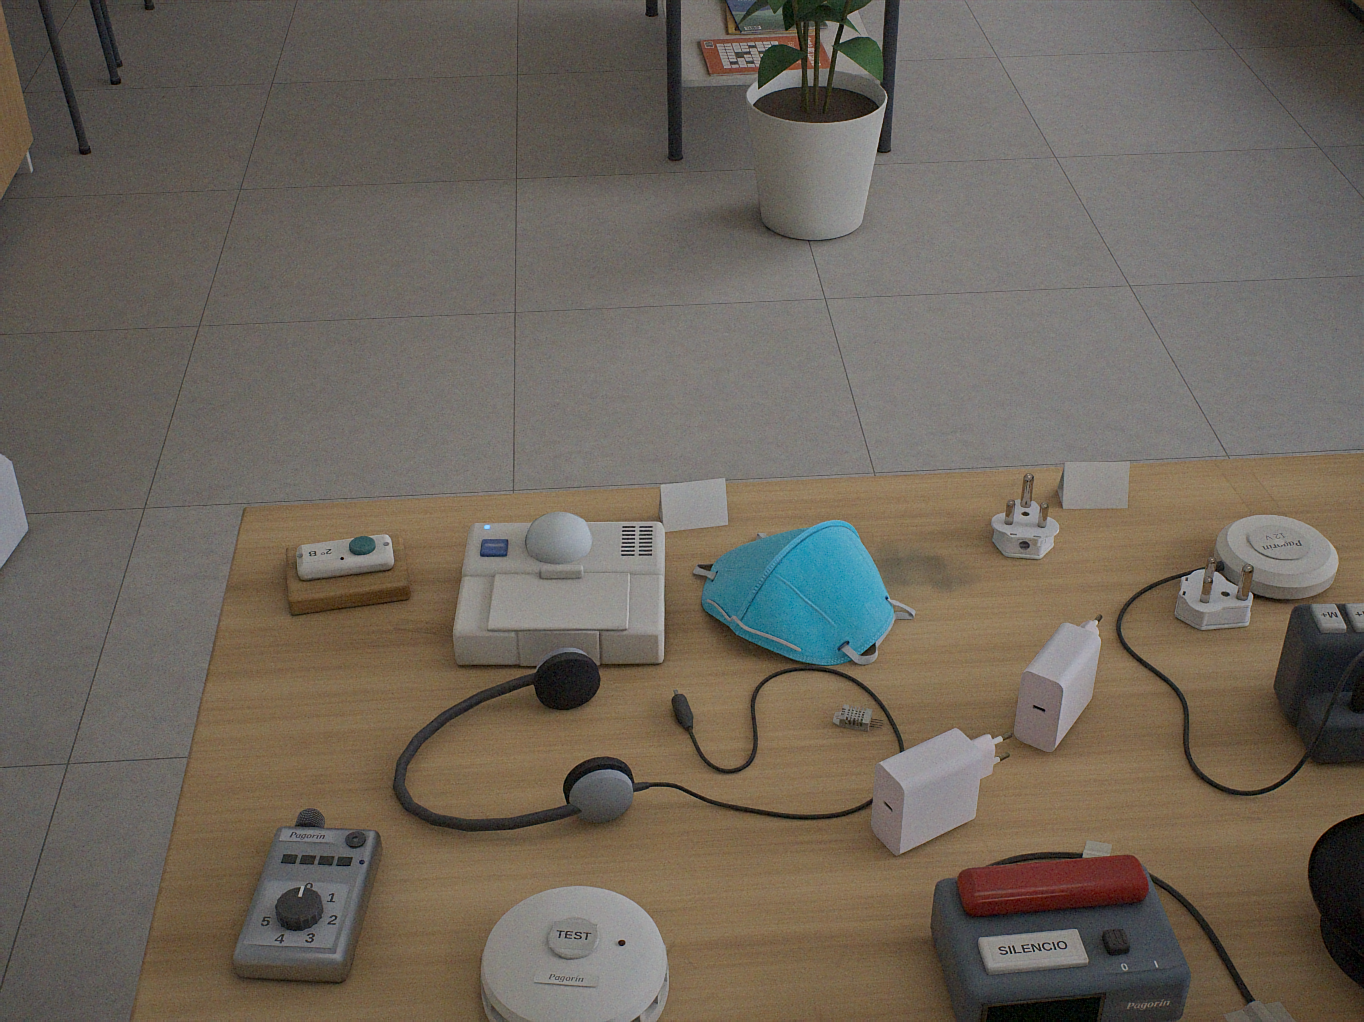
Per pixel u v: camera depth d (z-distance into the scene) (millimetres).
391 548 1357
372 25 4684
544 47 4544
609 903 1052
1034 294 3460
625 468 2985
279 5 4814
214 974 1058
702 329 3362
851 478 1474
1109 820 1154
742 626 1281
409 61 4476
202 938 1081
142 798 2362
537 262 3589
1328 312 3391
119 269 3582
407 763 1196
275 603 1347
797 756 1205
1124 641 1295
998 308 3417
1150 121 4128
